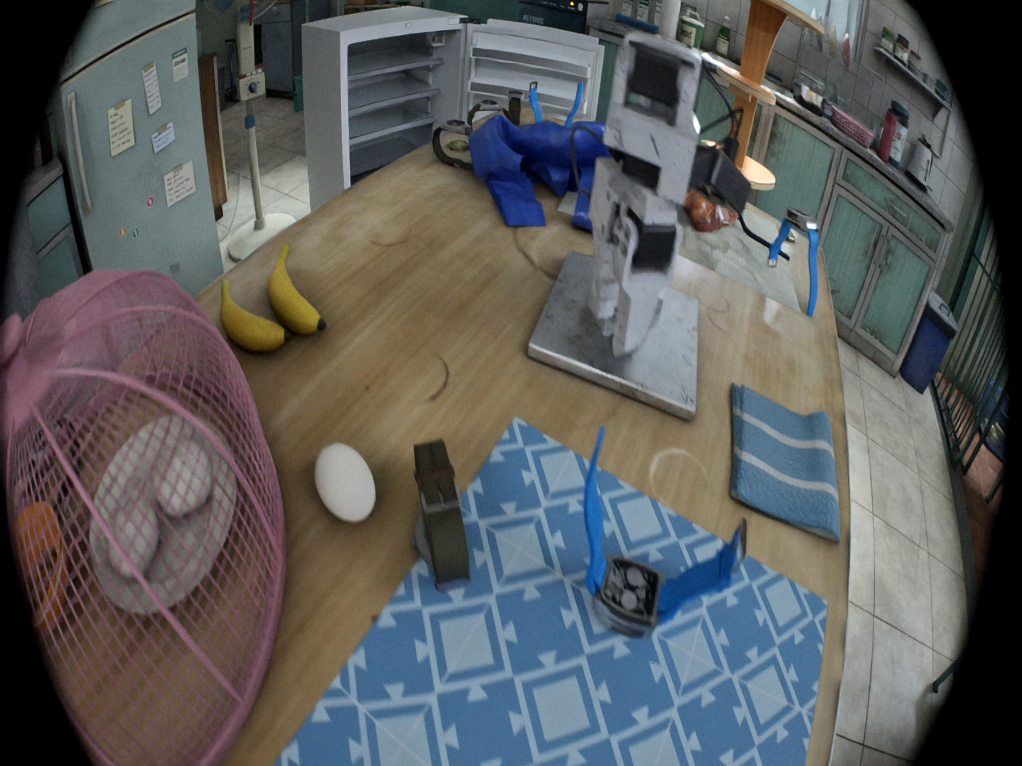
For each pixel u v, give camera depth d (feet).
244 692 0.782
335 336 1.584
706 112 6.604
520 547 1.154
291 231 2.026
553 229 2.199
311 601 0.996
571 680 0.946
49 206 2.771
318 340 1.564
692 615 1.053
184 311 0.874
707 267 2.167
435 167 2.562
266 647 0.867
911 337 5.811
